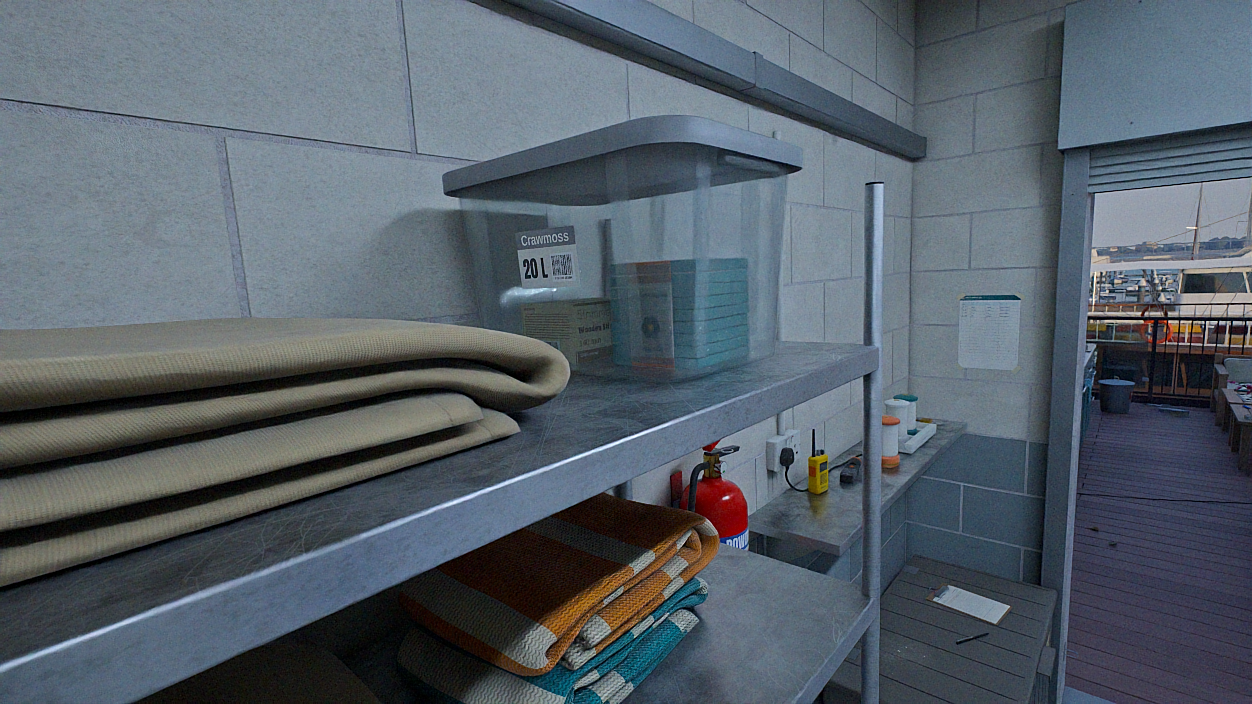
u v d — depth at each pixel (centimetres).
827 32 174.2
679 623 74.5
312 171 69.8
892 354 238.1
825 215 180.8
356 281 74.4
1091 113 192.5
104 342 42.1
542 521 79.5
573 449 37.8
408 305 79.9
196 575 23.4
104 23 55.4
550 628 57.1
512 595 62.4
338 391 33.3
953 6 225.7
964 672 179.0
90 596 22.1
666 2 117.4
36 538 23.9
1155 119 182.7
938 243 240.8
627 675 65.3
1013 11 213.7
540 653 55.5
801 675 67.6
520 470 34.2
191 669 21.9
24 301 52.5
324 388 32.7
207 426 29.1
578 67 100.7
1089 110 192.7
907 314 249.6
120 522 25.7
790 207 163.5
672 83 120.3
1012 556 239.3
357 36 72.8
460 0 83.5
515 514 33.1
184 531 26.7
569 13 93.4
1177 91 178.7
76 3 53.9
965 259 235.2
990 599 215.7
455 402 38.0
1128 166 195.5
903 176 235.0
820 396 185.9
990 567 245.3
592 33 101.5
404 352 35.2
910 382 255.8
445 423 36.3
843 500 161.8
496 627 59.7
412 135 79.2
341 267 73.0
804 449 179.2
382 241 76.7
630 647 67.4
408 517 28.3
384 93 75.8
